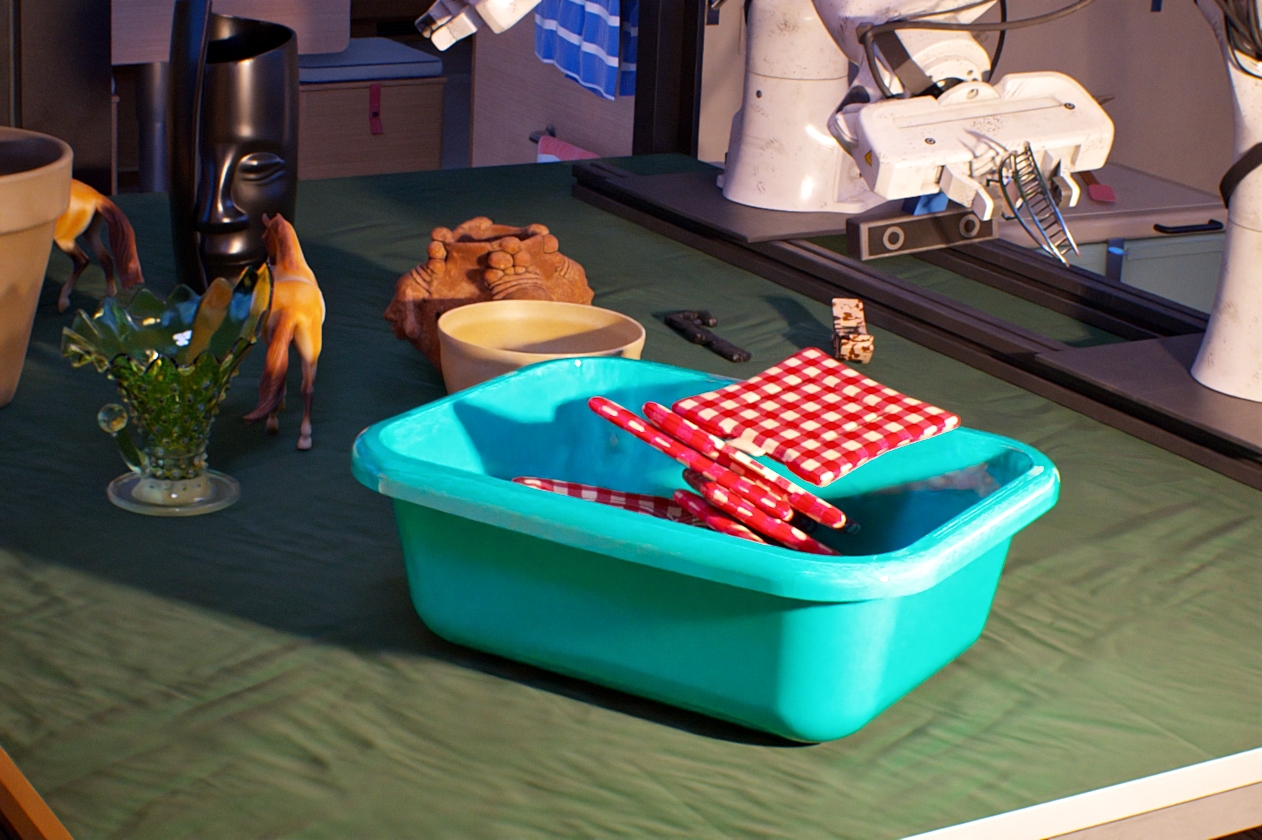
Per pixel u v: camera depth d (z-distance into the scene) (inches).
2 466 76.81
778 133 106.69
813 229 104.00
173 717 60.01
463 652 64.68
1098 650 66.58
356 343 91.48
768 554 56.56
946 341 93.14
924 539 57.83
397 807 56.05
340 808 55.86
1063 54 177.23
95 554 70.07
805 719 58.63
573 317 81.74
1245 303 83.12
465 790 57.03
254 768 57.58
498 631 62.52
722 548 56.99
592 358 70.80
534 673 63.60
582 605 60.70
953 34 75.60
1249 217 82.54
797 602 57.23
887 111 74.01
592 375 70.78
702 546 57.18
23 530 71.60
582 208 114.06
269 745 58.80
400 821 55.39
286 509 74.33
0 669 62.16
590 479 71.10
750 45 106.95
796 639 57.68
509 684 62.87
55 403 83.11
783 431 65.11
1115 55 179.56
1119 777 59.06
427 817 55.65
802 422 65.53
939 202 78.30
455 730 60.11
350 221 109.72
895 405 66.24
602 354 76.49
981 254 103.89
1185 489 79.73
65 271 99.60
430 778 57.54
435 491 60.67
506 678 63.21
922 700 62.99
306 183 116.66
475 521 61.49
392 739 59.45
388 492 61.47
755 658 58.48
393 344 91.57
